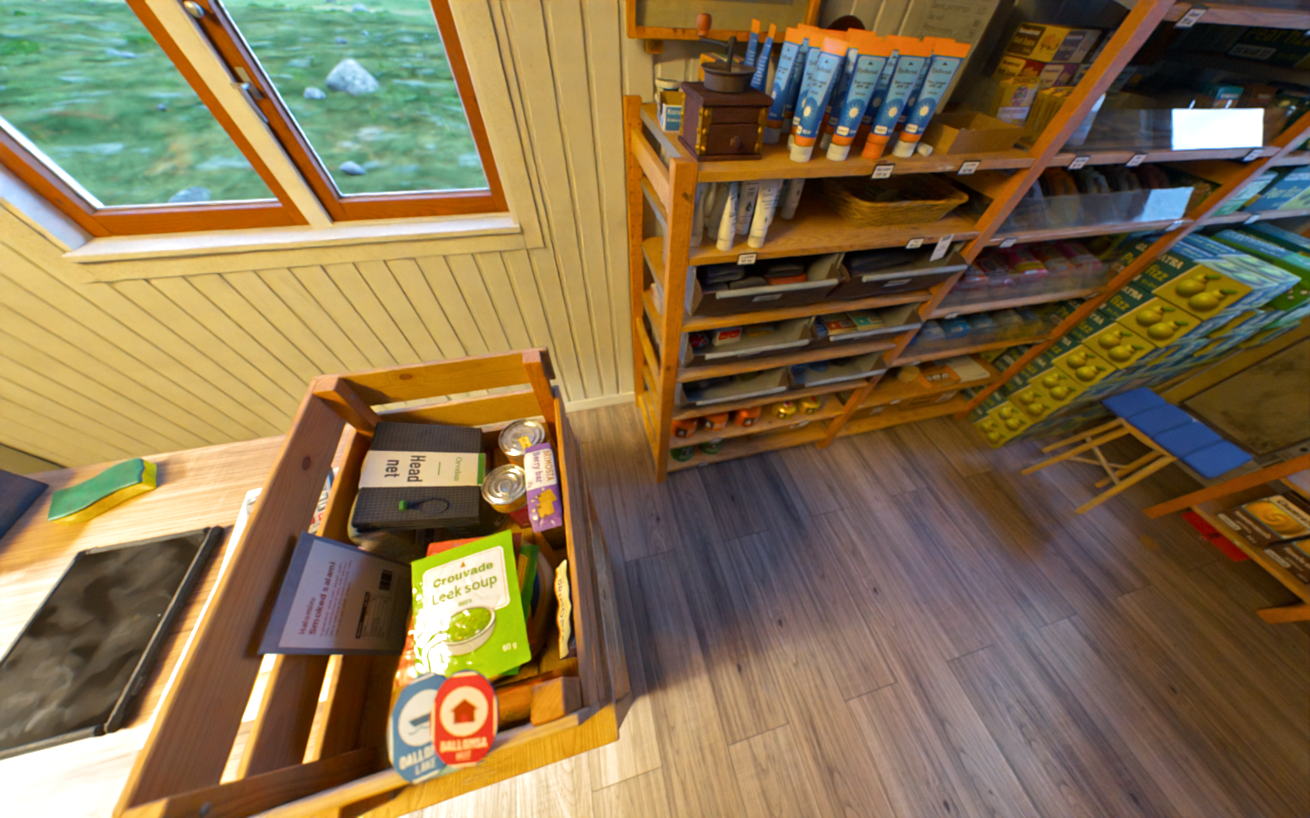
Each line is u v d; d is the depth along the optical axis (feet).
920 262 3.422
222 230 3.180
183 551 1.766
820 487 5.341
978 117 2.728
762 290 2.581
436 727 0.826
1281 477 4.197
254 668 1.077
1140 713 3.843
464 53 2.570
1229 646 4.285
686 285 2.834
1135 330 4.170
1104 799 3.419
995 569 4.716
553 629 1.652
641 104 2.907
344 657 1.411
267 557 1.178
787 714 3.696
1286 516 4.273
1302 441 4.498
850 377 3.850
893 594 4.464
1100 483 5.514
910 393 5.132
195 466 2.101
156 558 1.741
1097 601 4.530
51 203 2.790
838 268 2.890
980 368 5.527
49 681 1.444
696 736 3.557
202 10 2.281
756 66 2.437
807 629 4.182
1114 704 3.881
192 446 4.656
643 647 3.995
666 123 2.453
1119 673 4.060
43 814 1.264
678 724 3.607
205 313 3.468
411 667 1.213
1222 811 3.407
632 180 3.331
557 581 1.434
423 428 1.752
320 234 3.218
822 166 2.209
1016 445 6.009
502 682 1.524
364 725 1.420
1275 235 4.157
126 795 0.783
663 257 3.370
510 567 1.384
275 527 1.224
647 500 5.081
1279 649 4.291
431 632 1.243
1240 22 2.163
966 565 4.730
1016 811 3.341
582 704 1.135
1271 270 3.644
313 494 1.405
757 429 4.724
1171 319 3.901
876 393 5.100
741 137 2.106
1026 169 2.615
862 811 3.293
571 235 3.757
